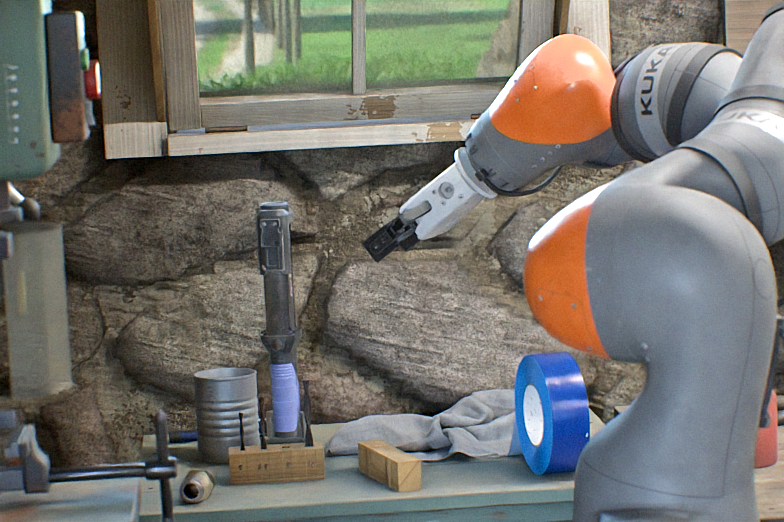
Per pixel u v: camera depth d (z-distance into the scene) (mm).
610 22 3258
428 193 2798
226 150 3196
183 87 3168
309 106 3215
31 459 2126
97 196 3246
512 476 2862
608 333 2121
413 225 2820
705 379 2083
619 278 2092
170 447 3156
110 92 3186
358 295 3266
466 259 3295
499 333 3290
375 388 3308
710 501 2112
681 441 2096
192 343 3263
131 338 3260
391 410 3308
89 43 3217
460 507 2779
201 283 3264
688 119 2540
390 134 3212
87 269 3241
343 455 3037
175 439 3181
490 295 3295
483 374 3295
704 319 2072
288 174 3271
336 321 3272
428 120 3279
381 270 3274
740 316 2078
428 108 3238
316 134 3203
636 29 3262
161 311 3257
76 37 2066
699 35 3279
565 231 2147
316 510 2765
